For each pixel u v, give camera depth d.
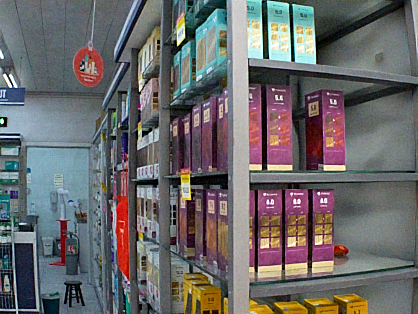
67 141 7.024
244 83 0.850
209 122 1.092
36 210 9.917
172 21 1.594
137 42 2.077
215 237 1.041
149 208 1.796
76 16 3.811
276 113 0.947
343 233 1.329
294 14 1.017
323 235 1.019
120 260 2.524
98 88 6.836
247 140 0.846
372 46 1.201
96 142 6.871
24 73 5.721
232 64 0.847
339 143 0.985
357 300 0.996
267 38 1.001
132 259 2.108
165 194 1.446
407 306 1.037
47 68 5.549
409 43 1.000
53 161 10.091
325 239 1.019
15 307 4.750
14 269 4.755
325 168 0.972
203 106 1.139
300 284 0.867
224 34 1.055
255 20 0.989
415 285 0.965
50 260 9.233
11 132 6.776
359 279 0.899
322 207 1.021
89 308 5.624
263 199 0.982
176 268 1.479
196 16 1.227
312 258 1.008
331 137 0.980
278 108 0.949
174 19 1.460
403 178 0.942
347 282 0.890
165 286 1.428
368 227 1.214
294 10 1.018
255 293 0.834
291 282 0.889
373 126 1.204
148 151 1.834
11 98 4.910
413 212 1.043
